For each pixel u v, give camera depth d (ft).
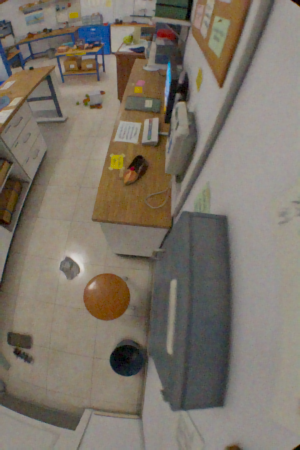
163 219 3.406
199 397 0.808
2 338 4.684
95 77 10.691
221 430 0.675
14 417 2.773
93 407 4.106
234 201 1.179
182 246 1.175
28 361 4.414
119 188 3.620
